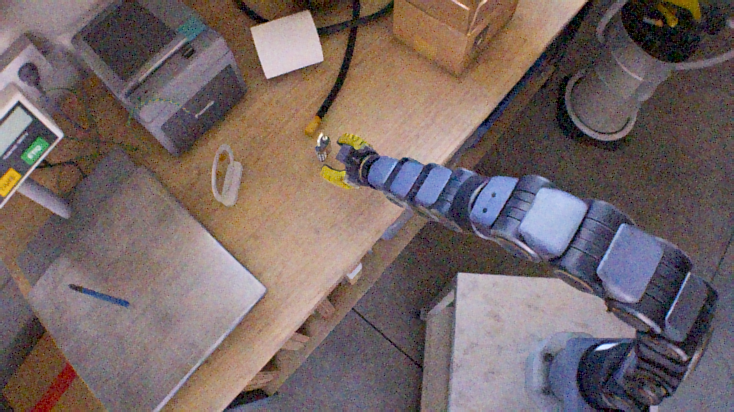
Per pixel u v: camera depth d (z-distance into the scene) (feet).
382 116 2.617
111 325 2.060
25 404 3.508
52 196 2.108
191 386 2.148
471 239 5.433
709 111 6.043
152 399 1.952
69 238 2.268
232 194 2.440
